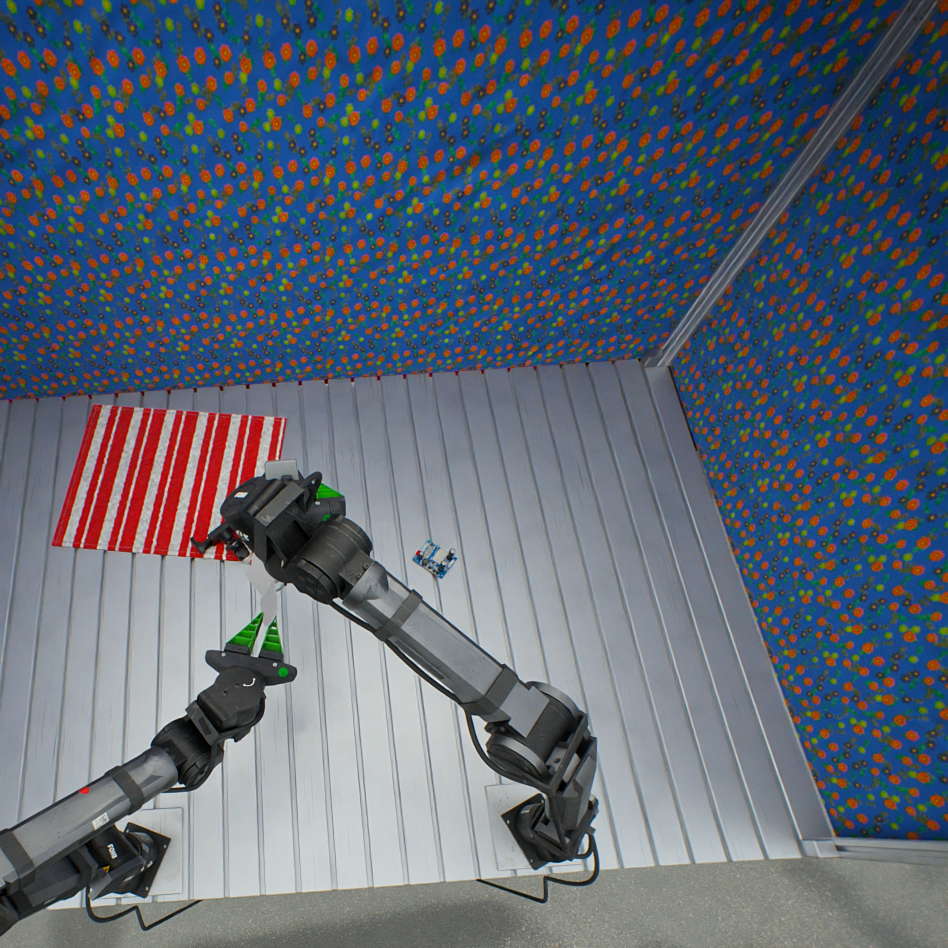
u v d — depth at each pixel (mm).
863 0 700
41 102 717
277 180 807
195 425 1124
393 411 1134
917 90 719
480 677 511
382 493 1071
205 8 651
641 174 843
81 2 643
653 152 819
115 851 717
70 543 1040
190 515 1056
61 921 1640
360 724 928
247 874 855
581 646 967
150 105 724
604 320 1074
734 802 880
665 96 761
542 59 713
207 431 1118
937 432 702
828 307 828
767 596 952
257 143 766
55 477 1104
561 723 524
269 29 669
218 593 1007
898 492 745
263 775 903
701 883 1654
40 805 891
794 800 881
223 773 916
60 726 939
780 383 906
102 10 649
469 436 1123
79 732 929
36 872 501
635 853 857
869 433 777
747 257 953
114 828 744
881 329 760
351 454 1101
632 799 883
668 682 944
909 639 742
